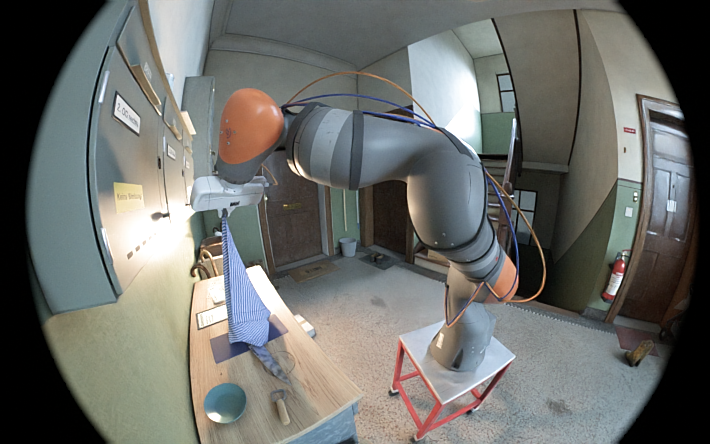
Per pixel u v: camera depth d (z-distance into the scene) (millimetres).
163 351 231
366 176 283
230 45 1405
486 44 3184
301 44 1862
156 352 200
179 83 575
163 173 264
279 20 1297
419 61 2210
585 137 1358
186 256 756
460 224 222
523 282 4368
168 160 297
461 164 232
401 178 339
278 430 223
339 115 255
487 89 4138
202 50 953
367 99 2791
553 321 1106
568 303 1471
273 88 2008
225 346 428
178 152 392
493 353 549
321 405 303
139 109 122
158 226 221
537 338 1009
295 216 2818
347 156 254
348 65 2551
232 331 447
